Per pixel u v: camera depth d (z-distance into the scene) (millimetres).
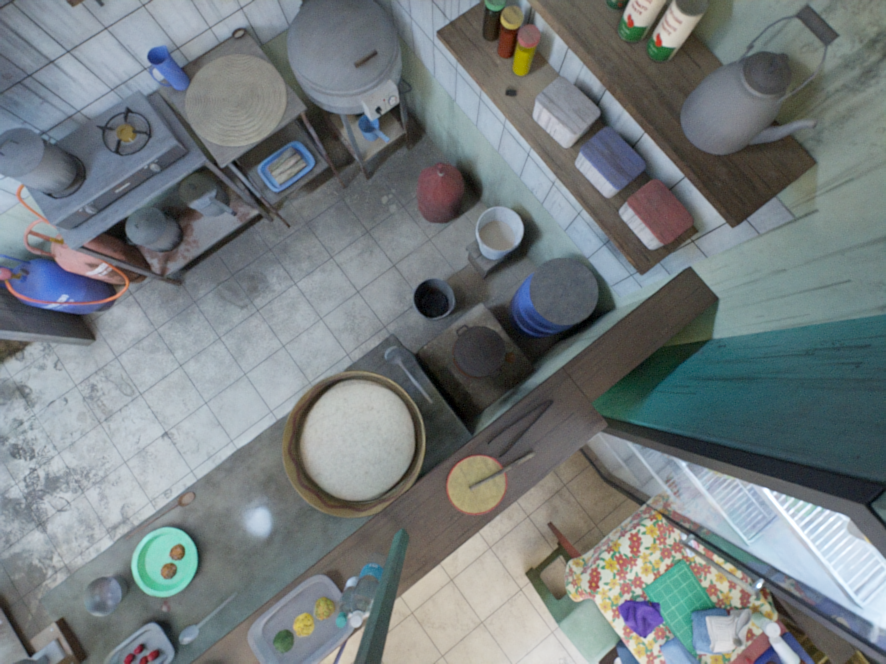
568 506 2244
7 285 1848
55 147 1541
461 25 1245
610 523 2234
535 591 2182
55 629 1338
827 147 767
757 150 793
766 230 979
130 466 2256
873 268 836
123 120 1682
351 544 1166
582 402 1227
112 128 1649
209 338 2358
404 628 2152
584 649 1726
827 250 892
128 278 2264
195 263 2420
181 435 2281
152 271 2175
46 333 2064
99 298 2244
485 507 1179
